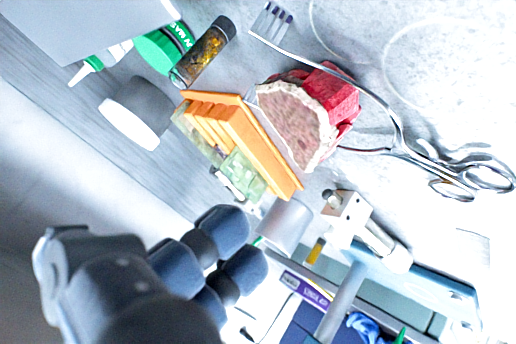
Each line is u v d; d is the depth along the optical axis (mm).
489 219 239
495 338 2178
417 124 202
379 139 238
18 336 313
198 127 371
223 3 215
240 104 313
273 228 466
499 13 125
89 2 99
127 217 612
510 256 265
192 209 667
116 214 597
